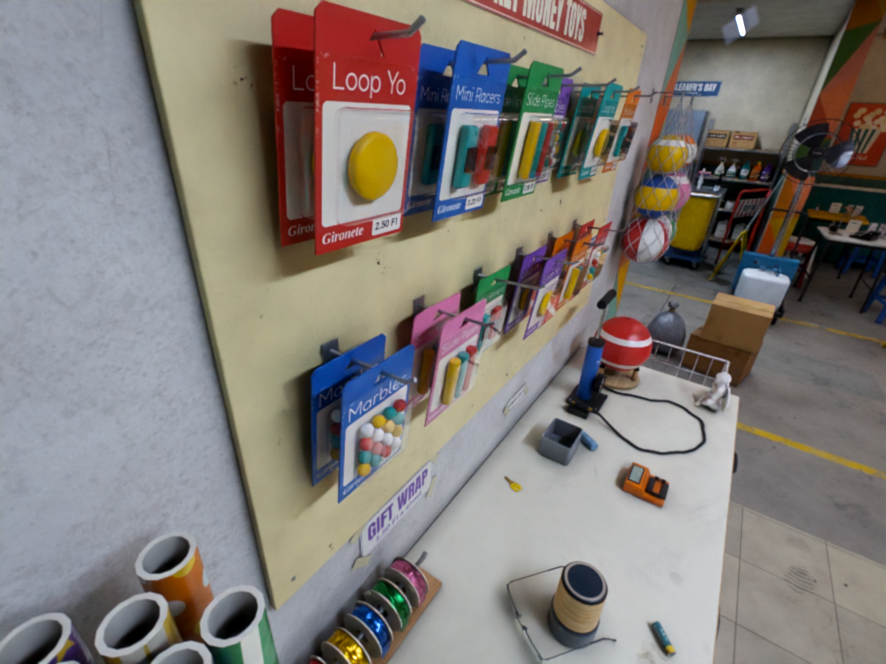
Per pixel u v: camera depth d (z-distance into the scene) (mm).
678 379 1493
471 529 919
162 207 313
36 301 269
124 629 279
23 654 264
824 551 1941
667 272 5415
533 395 1315
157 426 358
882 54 5192
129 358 325
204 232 329
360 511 642
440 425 787
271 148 355
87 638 362
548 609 778
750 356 3013
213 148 317
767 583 1792
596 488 1037
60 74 248
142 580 293
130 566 375
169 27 273
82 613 352
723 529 949
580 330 1593
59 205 265
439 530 913
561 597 703
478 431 1004
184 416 376
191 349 363
